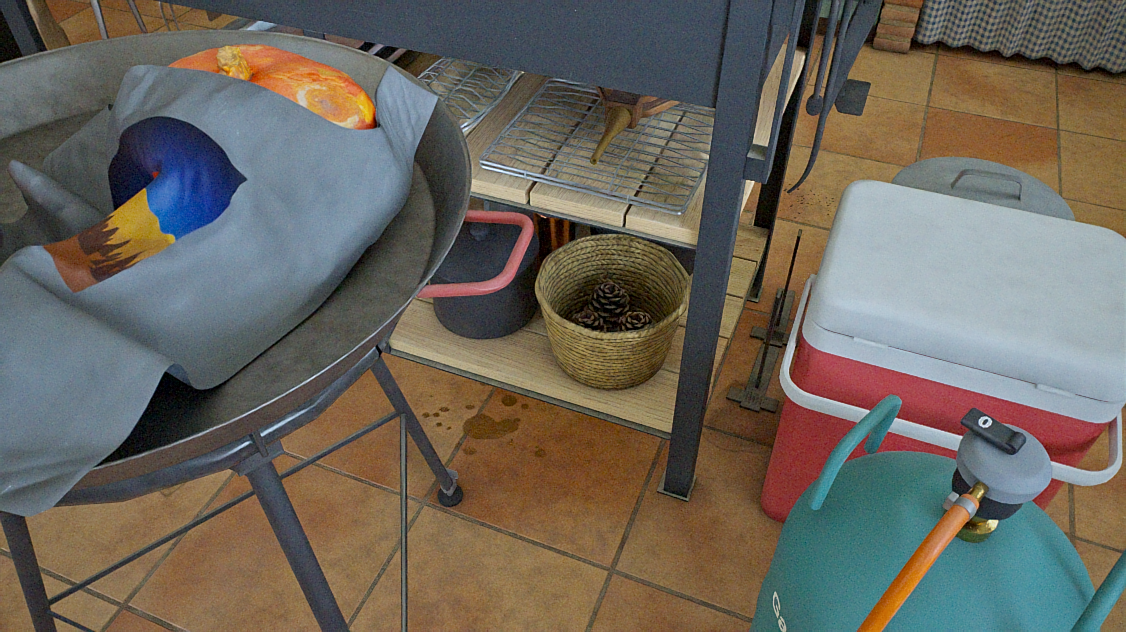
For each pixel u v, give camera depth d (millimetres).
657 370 1342
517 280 1347
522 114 1197
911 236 1093
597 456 1434
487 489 1387
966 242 1083
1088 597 770
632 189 1085
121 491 498
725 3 820
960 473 701
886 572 754
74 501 497
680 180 1099
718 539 1317
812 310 1050
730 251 1021
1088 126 2191
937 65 2436
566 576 1272
